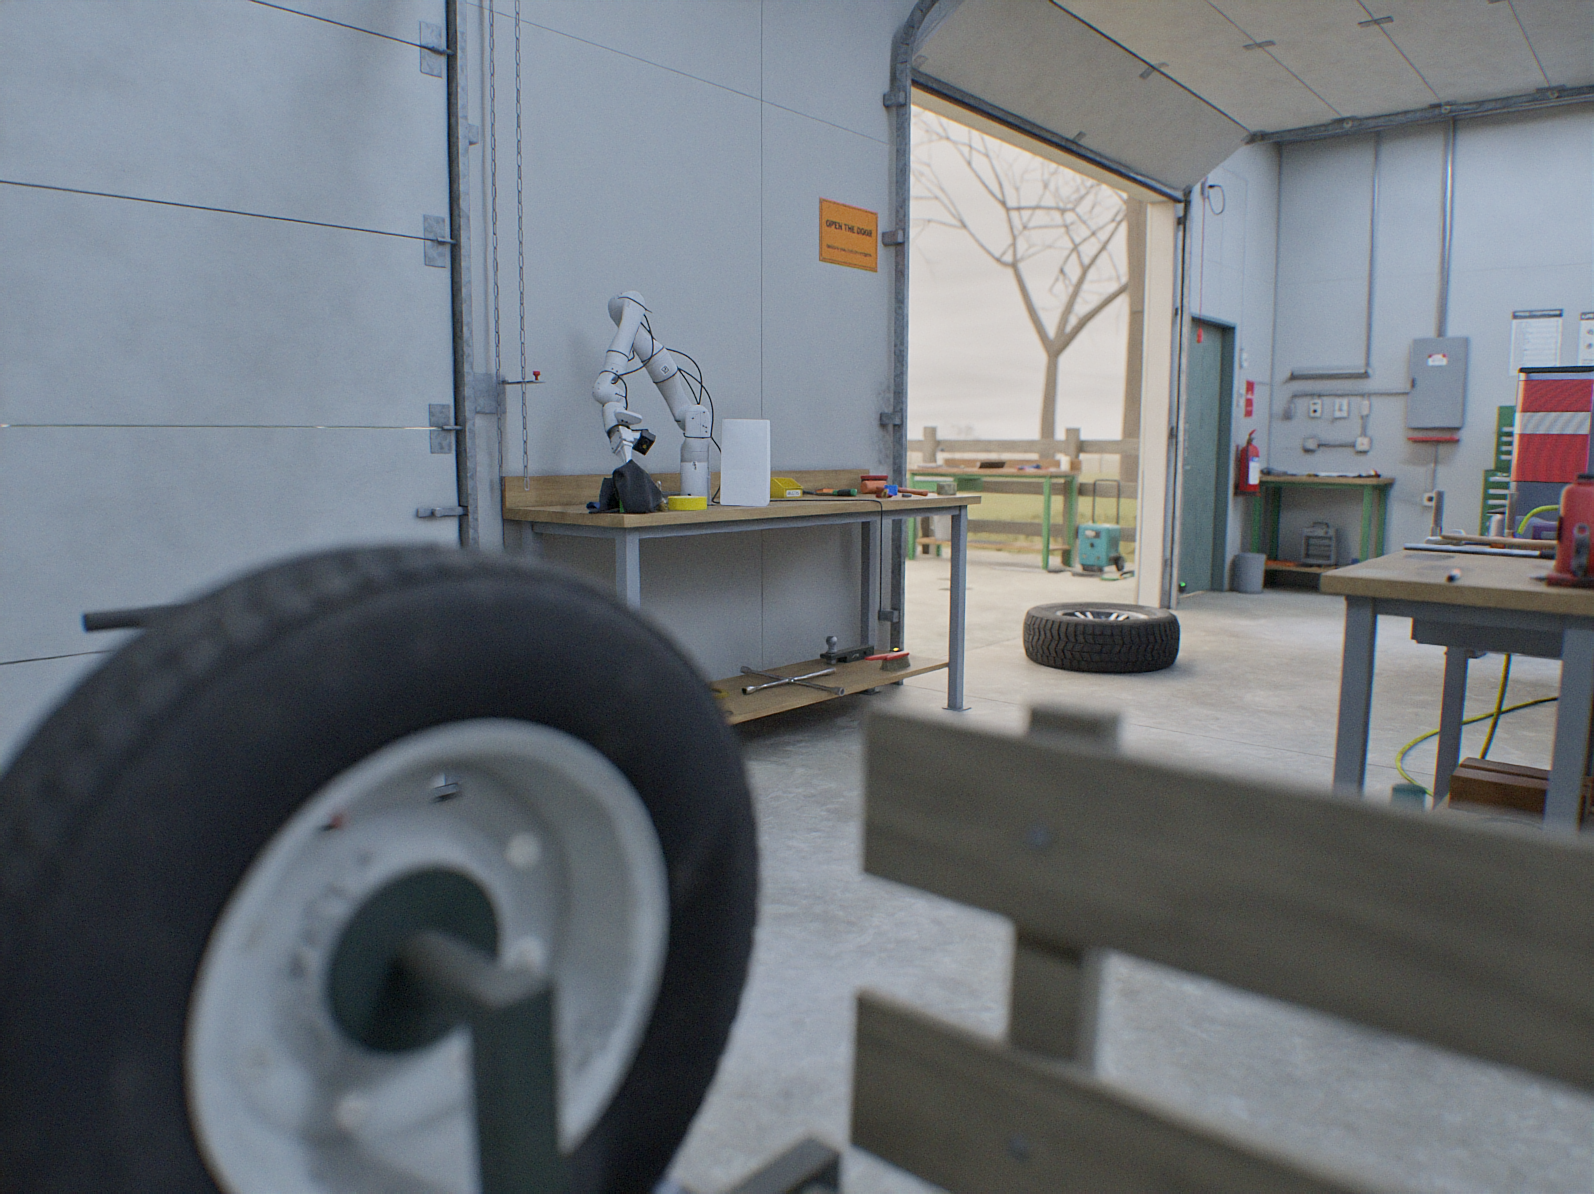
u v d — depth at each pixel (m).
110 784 0.564
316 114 2.901
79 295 2.518
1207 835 0.687
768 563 4.519
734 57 4.112
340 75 2.938
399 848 0.788
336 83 2.932
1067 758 0.748
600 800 0.842
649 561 4.032
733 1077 1.909
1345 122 6.452
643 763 0.848
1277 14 4.898
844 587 4.911
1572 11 4.689
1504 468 7.486
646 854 0.876
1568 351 7.527
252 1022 0.729
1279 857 0.658
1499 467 7.509
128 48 2.536
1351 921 0.632
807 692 4.060
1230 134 6.690
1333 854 0.637
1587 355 7.450
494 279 3.378
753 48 4.182
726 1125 1.769
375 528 3.153
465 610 0.705
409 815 0.809
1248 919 0.672
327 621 0.643
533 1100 0.712
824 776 3.699
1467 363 7.962
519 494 3.542
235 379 2.815
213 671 0.600
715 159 4.090
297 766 0.633
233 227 2.771
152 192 2.615
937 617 7.194
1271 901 0.662
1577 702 1.846
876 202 4.835
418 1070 0.833
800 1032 2.062
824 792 3.526
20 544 2.476
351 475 3.082
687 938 0.902
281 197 2.855
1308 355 8.704
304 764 0.637
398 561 0.700
